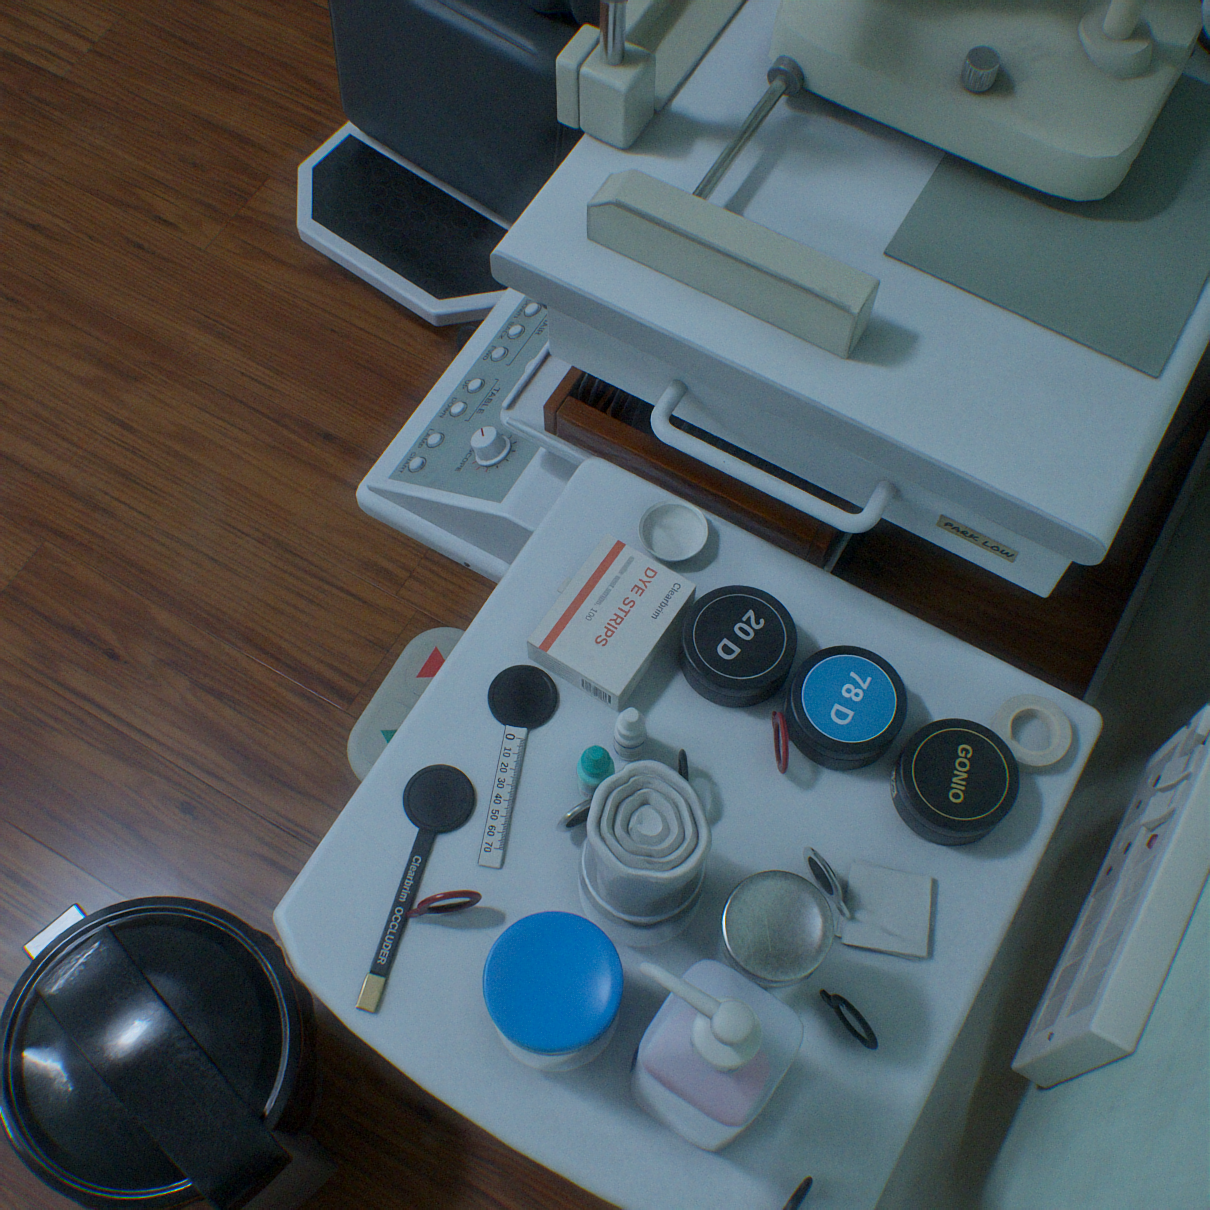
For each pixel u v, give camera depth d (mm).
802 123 890
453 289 1813
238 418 1846
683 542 962
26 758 1653
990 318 829
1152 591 1575
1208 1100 581
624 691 896
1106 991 732
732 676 888
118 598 1739
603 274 840
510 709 910
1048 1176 753
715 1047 654
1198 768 790
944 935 855
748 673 889
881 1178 798
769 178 871
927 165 876
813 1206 791
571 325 891
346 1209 1454
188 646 1713
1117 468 788
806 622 940
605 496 978
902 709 880
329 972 844
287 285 1935
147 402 1856
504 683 918
